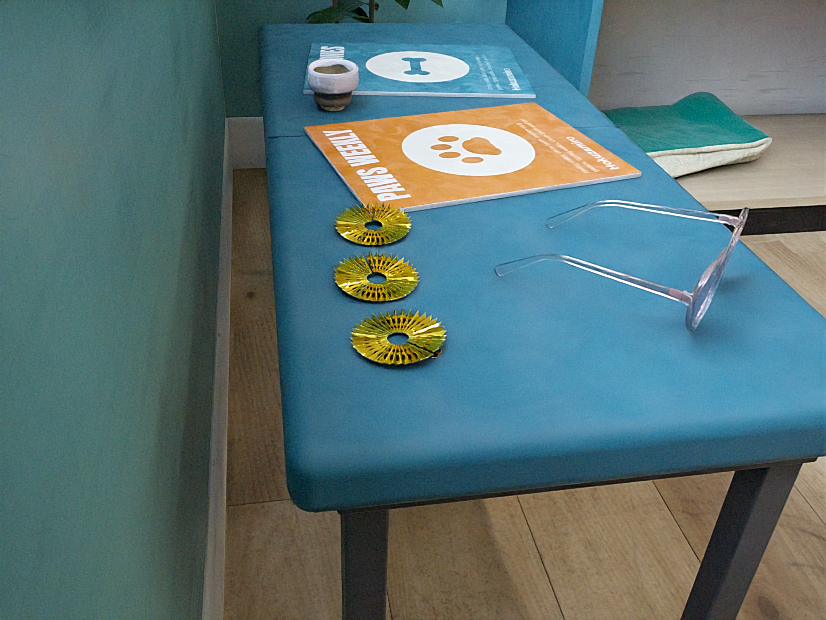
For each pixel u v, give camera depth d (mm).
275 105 895
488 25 1235
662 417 470
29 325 271
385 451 441
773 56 1872
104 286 393
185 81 883
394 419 458
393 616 847
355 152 776
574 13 1344
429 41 1144
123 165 468
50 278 300
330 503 447
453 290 578
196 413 768
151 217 564
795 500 1010
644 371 505
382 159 764
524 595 876
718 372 507
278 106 892
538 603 868
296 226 652
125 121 484
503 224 669
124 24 504
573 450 459
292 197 698
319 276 588
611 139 844
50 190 308
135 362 464
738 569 619
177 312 674
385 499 453
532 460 457
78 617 307
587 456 463
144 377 491
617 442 463
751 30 1826
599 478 477
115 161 444
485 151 790
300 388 479
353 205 689
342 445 440
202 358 864
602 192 731
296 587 873
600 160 782
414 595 870
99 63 418
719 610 647
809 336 545
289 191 708
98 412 363
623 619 855
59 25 339
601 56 1796
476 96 943
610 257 628
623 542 943
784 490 573
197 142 985
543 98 949
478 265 610
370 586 550
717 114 1711
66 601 292
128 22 521
